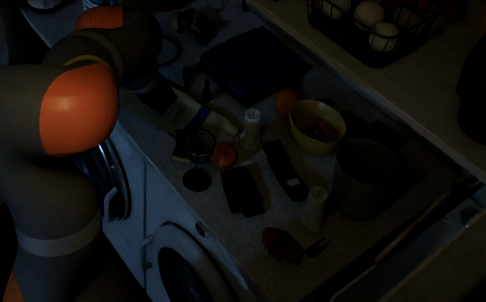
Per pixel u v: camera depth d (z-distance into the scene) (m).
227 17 2.327
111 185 2.223
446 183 1.777
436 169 1.814
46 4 2.293
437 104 1.288
